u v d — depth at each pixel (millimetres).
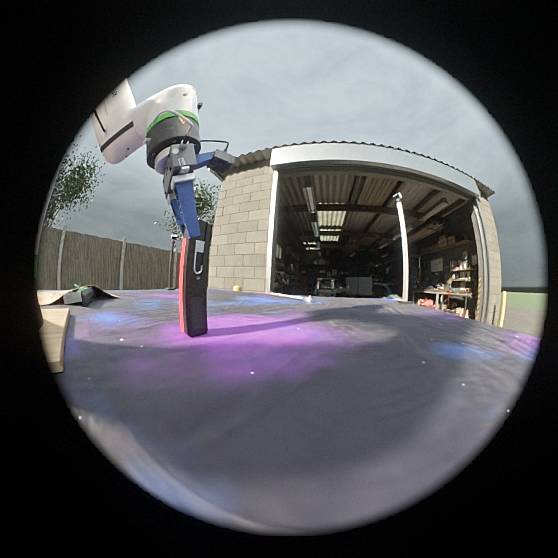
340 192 3536
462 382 55
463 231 2396
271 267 2318
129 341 114
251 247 2415
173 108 81
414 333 213
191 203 167
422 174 1591
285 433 59
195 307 196
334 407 82
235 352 166
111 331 111
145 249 2918
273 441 52
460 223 2468
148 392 59
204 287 211
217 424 58
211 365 128
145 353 107
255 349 182
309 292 10883
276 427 64
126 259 2337
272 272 2312
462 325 188
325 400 91
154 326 189
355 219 5118
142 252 2831
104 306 188
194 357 135
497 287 1172
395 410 64
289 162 2047
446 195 2240
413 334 209
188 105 96
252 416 72
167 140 105
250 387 104
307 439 54
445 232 3297
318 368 141
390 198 3109
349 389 102
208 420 59
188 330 182
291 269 7028
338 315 405
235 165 2523
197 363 125
